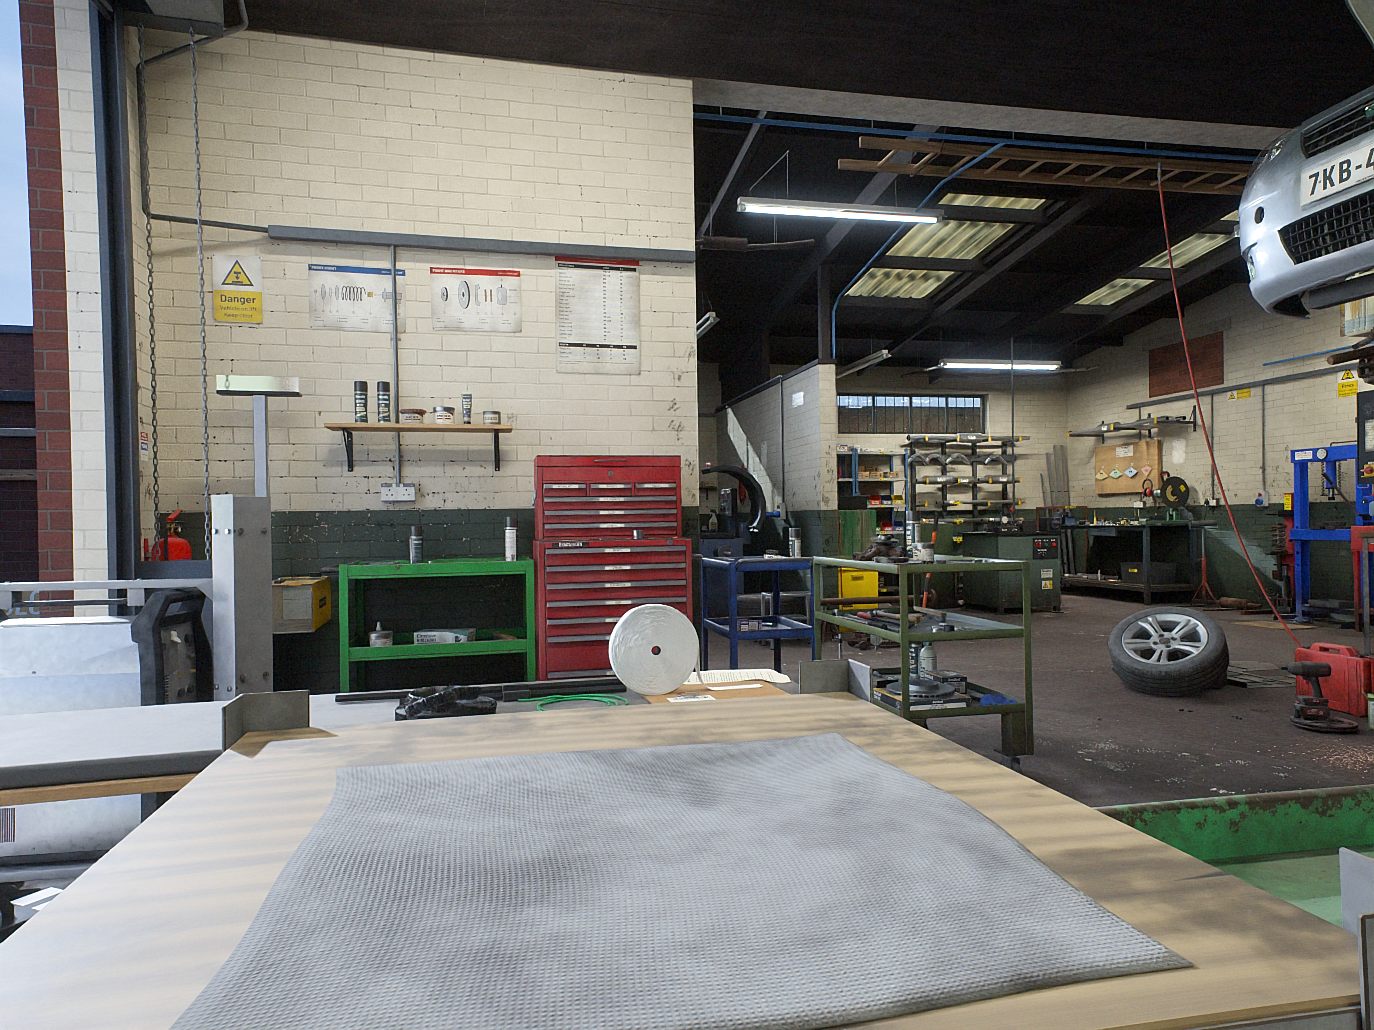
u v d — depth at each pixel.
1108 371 11.591
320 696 1.584
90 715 1.474
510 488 4.284
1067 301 9.100
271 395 3.871
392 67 4.170
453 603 4.223
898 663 6.318
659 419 4.452
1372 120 2.932
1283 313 3.645
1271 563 9.281
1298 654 4.902
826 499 7.770
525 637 4.220
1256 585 9.461
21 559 6.655
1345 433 8.494
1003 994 0.208
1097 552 11.745
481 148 4.259
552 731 0.472
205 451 3.638
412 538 4.063
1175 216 7.827
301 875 0.285
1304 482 8.601
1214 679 5.017
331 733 0.479
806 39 4.412
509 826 0.324
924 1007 0.202
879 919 0.246
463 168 4.240
